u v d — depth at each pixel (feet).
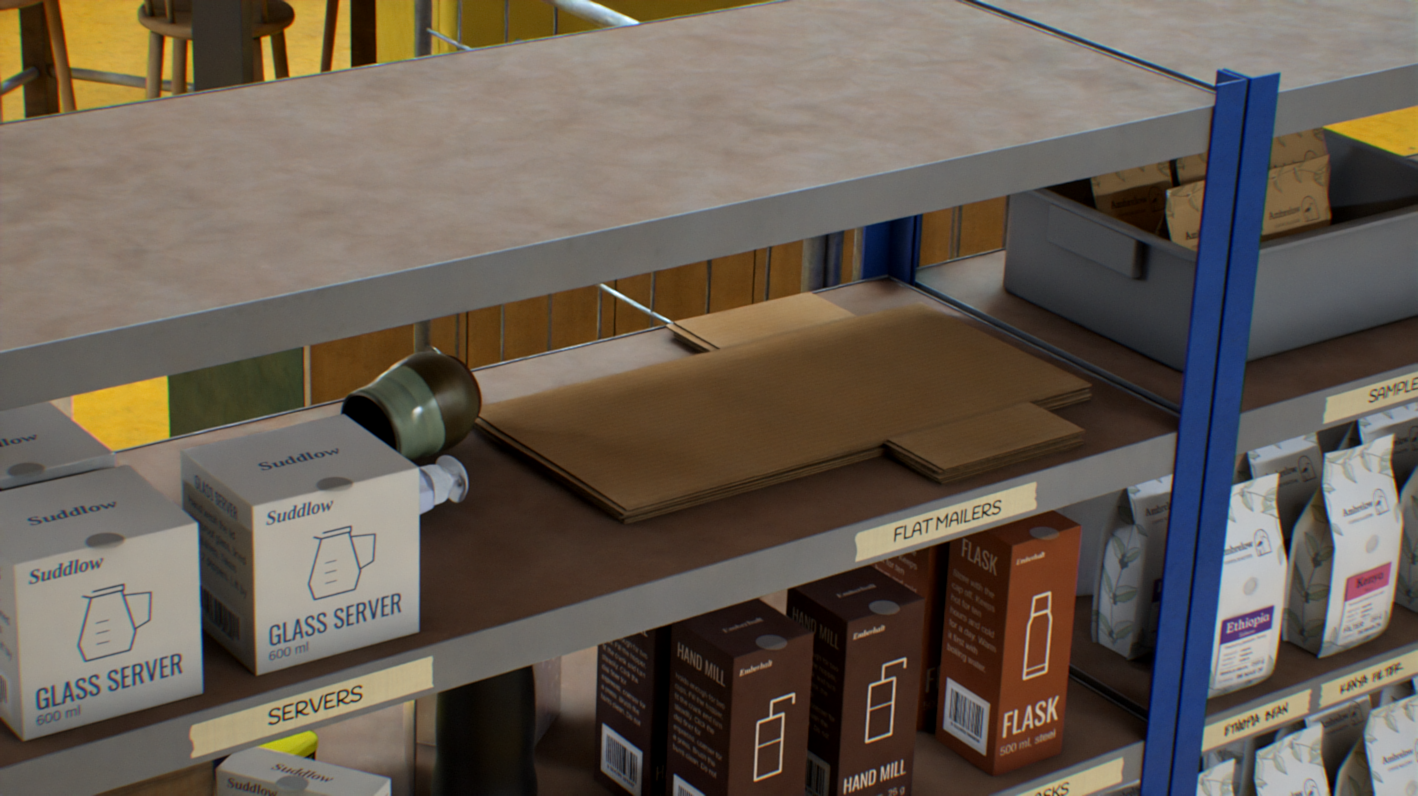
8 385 6.356
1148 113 8.242
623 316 17.088
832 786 8.483
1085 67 8.632
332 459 7.208
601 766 8.699
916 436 8.476
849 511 8.111
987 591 8.700
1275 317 9.223
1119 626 9.582
